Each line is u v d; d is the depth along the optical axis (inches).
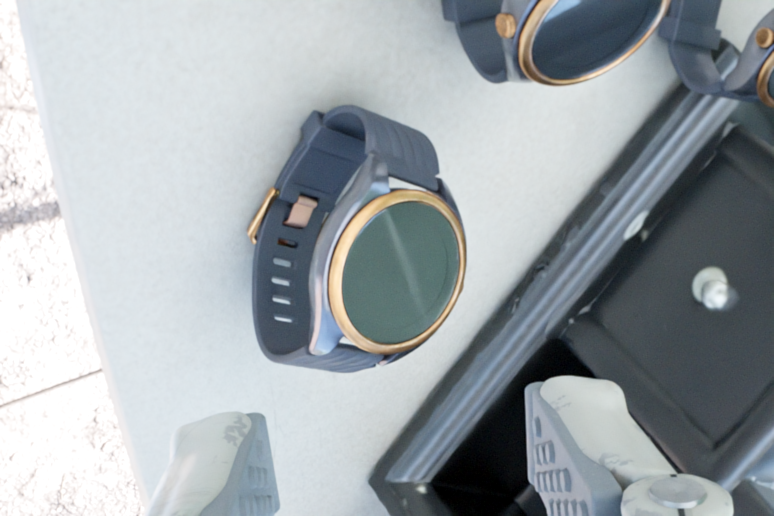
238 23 8.64
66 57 7.95
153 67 8.53
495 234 12.85
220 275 10.95
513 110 11.32
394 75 10.07
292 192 10.34
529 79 8.57
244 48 8.89
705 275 12.54
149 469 12.70
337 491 15.34
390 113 10.45
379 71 9.93
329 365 10.05
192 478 4.17
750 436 11.71
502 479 16.21
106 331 10.67
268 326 10.50
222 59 8.86
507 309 13.80
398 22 9.56
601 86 11.71
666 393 12.78
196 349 11.60
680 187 12.80
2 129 34.12
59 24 7.66
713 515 3.51
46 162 36.32
